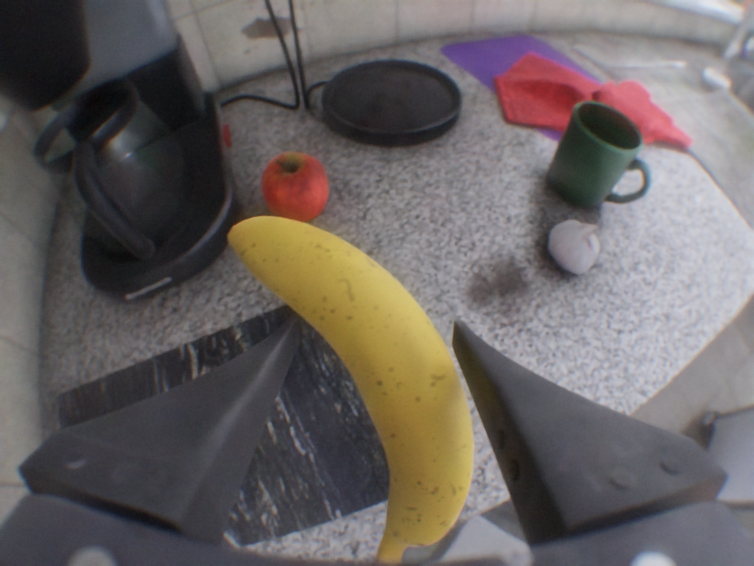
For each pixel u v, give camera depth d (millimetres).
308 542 219
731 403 1033
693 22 630
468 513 228
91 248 296
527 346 287
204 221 303
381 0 445
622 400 260
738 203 365
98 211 186
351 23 465
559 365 278
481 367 93
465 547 717
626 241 335
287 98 453
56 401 260
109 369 279
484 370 91
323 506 232
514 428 67
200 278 323
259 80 482
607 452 53
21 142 311
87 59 169
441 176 375
